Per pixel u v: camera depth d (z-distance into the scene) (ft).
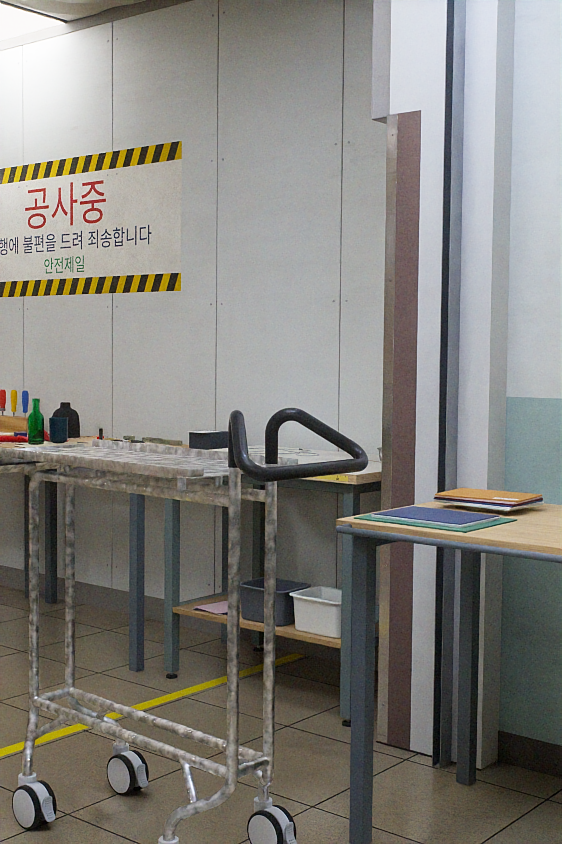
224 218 14.798
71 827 8.994
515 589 10.372
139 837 8.821
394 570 10.820
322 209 13.771
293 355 14.151
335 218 13.651
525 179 10.145
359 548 8.575
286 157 14.096
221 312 14.898
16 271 17.610
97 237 16.383
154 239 15.638
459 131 10.097
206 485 8.435
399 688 10.837
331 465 7.556
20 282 17.557
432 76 10.338
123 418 16.188
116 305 16.187
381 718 10.982
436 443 10.468
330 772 10.228
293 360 14.154
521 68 10.126
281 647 14.451
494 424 10.203
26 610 16.456
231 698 7.795
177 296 15.402
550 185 9.993
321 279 13.823
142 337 15.872
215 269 14.935
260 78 14.313
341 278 13.630
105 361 16.384
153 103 15.548
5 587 18.009
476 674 9.953
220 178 14.814
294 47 13.946
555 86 9.926
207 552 15.235
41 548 17.494
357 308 13.497
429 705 10.632
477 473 10.205
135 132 15.797
